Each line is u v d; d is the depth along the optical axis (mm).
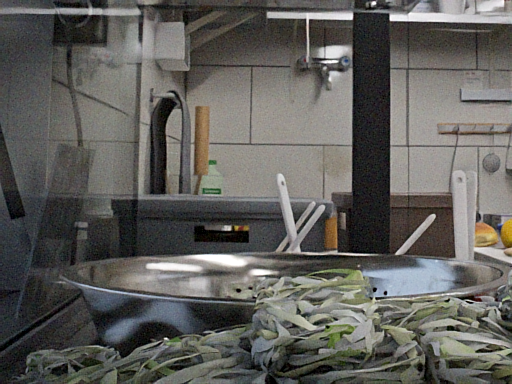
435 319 340
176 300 513
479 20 3142
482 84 3427
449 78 3441
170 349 355
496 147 3414
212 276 806
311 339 292
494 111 3434
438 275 765
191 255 804
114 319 565
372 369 290
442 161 3391
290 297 351
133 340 557
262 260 829
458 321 331
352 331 295
